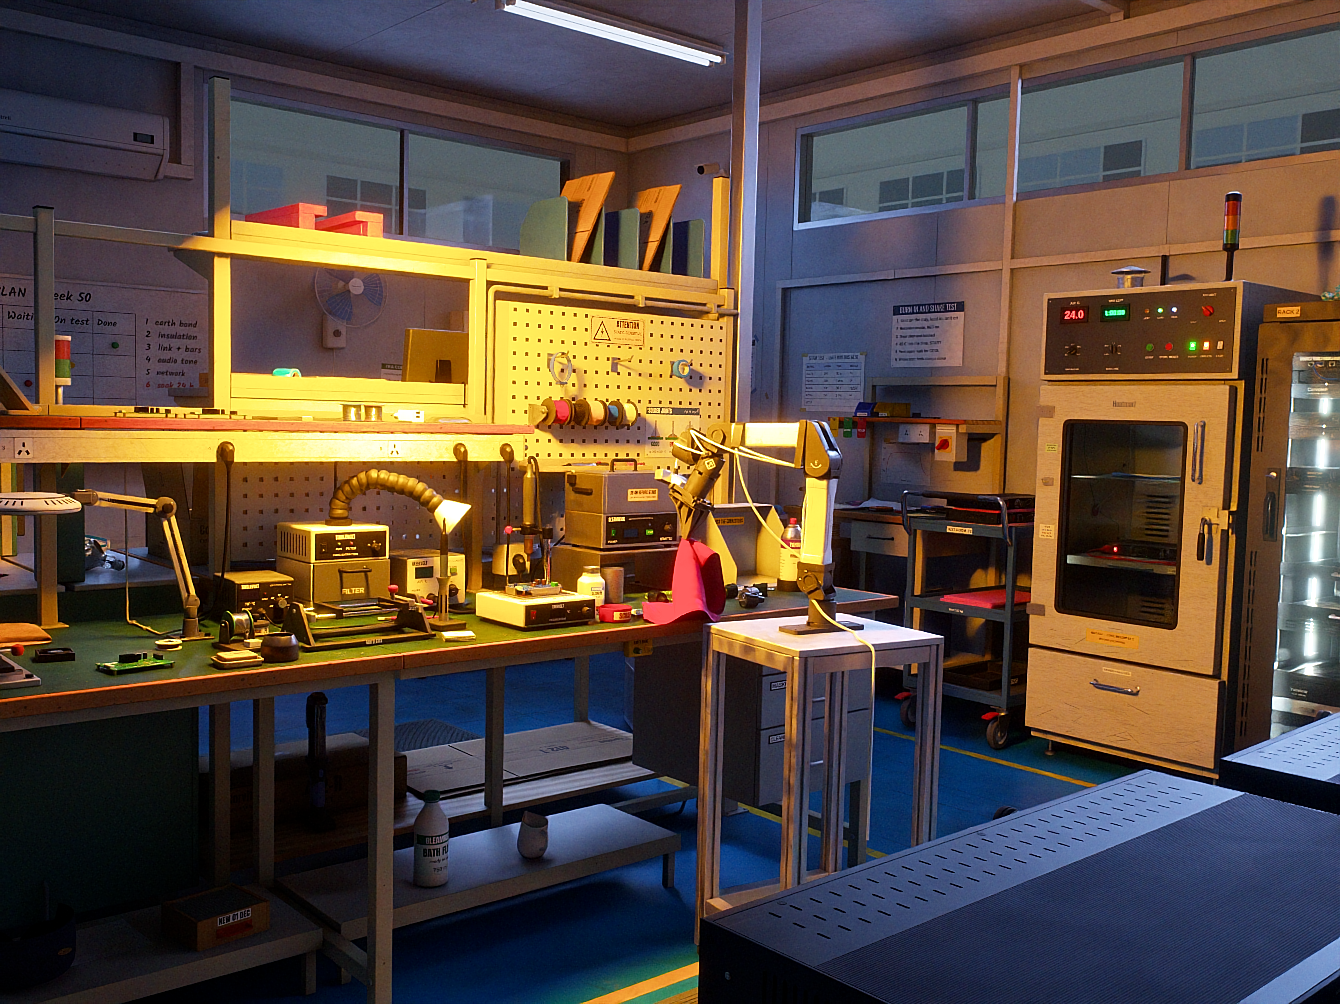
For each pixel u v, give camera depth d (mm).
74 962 2487
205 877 2989
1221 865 709
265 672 2238
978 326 5782
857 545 5557
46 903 2724
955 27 5557
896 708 5504
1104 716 4509
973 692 4920
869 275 6225
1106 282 5292
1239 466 4170
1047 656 4678
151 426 2503
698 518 2921
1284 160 4731
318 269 6169
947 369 5919
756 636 2724
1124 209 5221
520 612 2697
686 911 3181
